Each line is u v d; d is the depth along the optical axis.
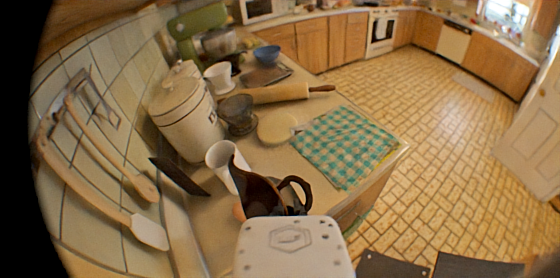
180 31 0.576
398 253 0.963
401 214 1.168
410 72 2.687
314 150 0.475
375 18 2.312
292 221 0.163
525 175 1.150
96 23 0.101
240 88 0.698
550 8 1.038
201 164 0.419
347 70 2.647
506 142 1.296
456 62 2.988
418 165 1.472
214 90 0.695
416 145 1.634
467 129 1.789
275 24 1.590
